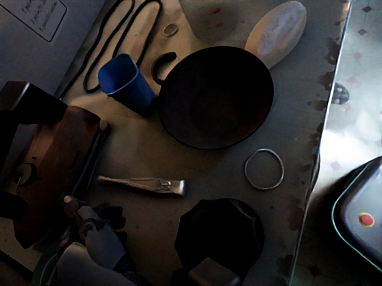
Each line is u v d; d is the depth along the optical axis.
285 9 0.347
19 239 0.340
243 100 0.363
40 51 0.456
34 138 0.363
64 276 0.185
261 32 0.345
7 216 0.313
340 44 0.353
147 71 0.445
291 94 0.347
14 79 0.426
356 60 1.200
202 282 0.107
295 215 0.291
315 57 0.356
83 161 0.384
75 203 0.219
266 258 0.284
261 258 0.285
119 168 0.389
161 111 0.347
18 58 0.424
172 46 0.449
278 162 0.319
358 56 1.204
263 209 0.304
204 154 0.354
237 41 0.409
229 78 0.376
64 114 0.363
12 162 0.460
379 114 1.081
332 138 1.104
